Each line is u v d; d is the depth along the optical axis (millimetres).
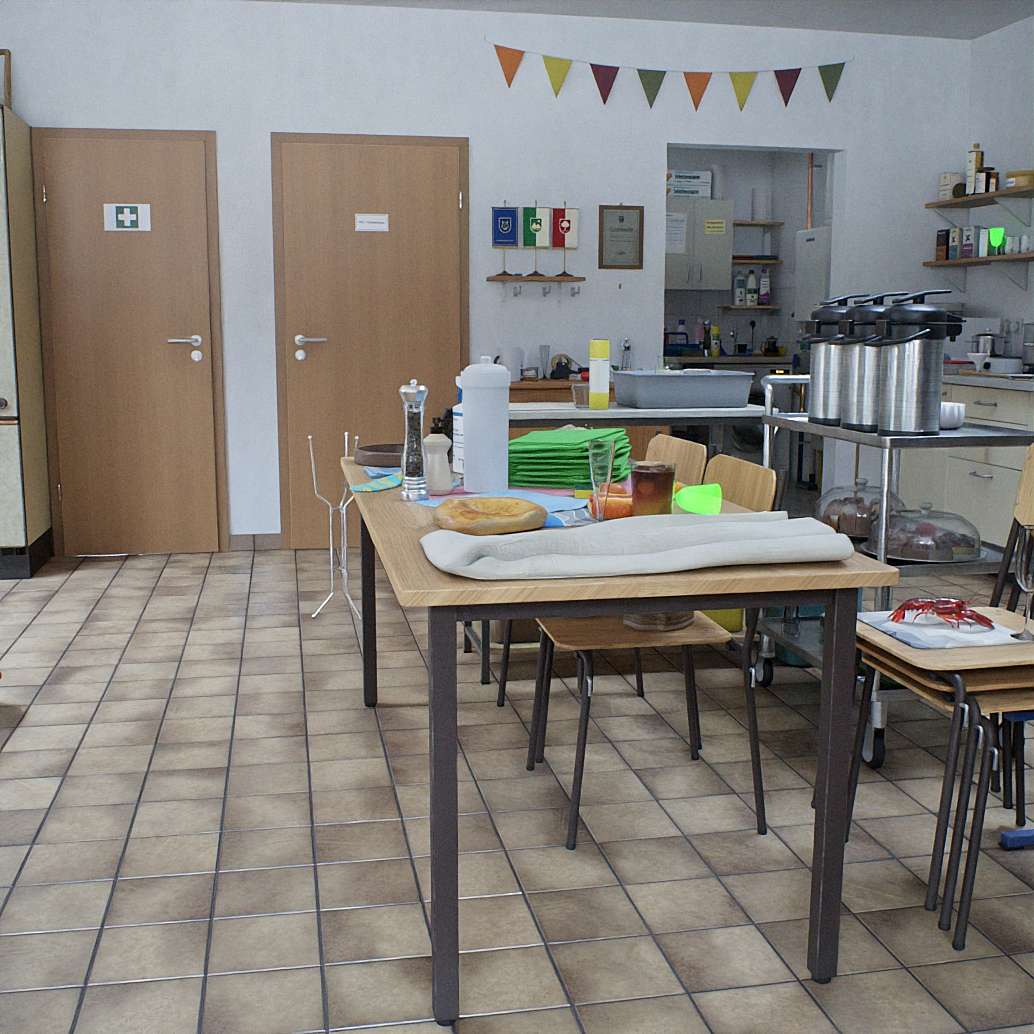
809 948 2039
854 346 3145
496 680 3790
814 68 6105
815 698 3598
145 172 5547
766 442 3585
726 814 2743
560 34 5838
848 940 2171
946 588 5107
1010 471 5079
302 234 5725
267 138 5658
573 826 2550
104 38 5452
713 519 2105
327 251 5760
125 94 5507
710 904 2313
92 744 3188
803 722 3380
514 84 5835
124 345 5651
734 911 2284
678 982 2034
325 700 3577
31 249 5433
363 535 3427
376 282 5827
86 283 5574
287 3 5578
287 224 5705
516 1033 1885
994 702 2148
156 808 2767
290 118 5663
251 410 5842
